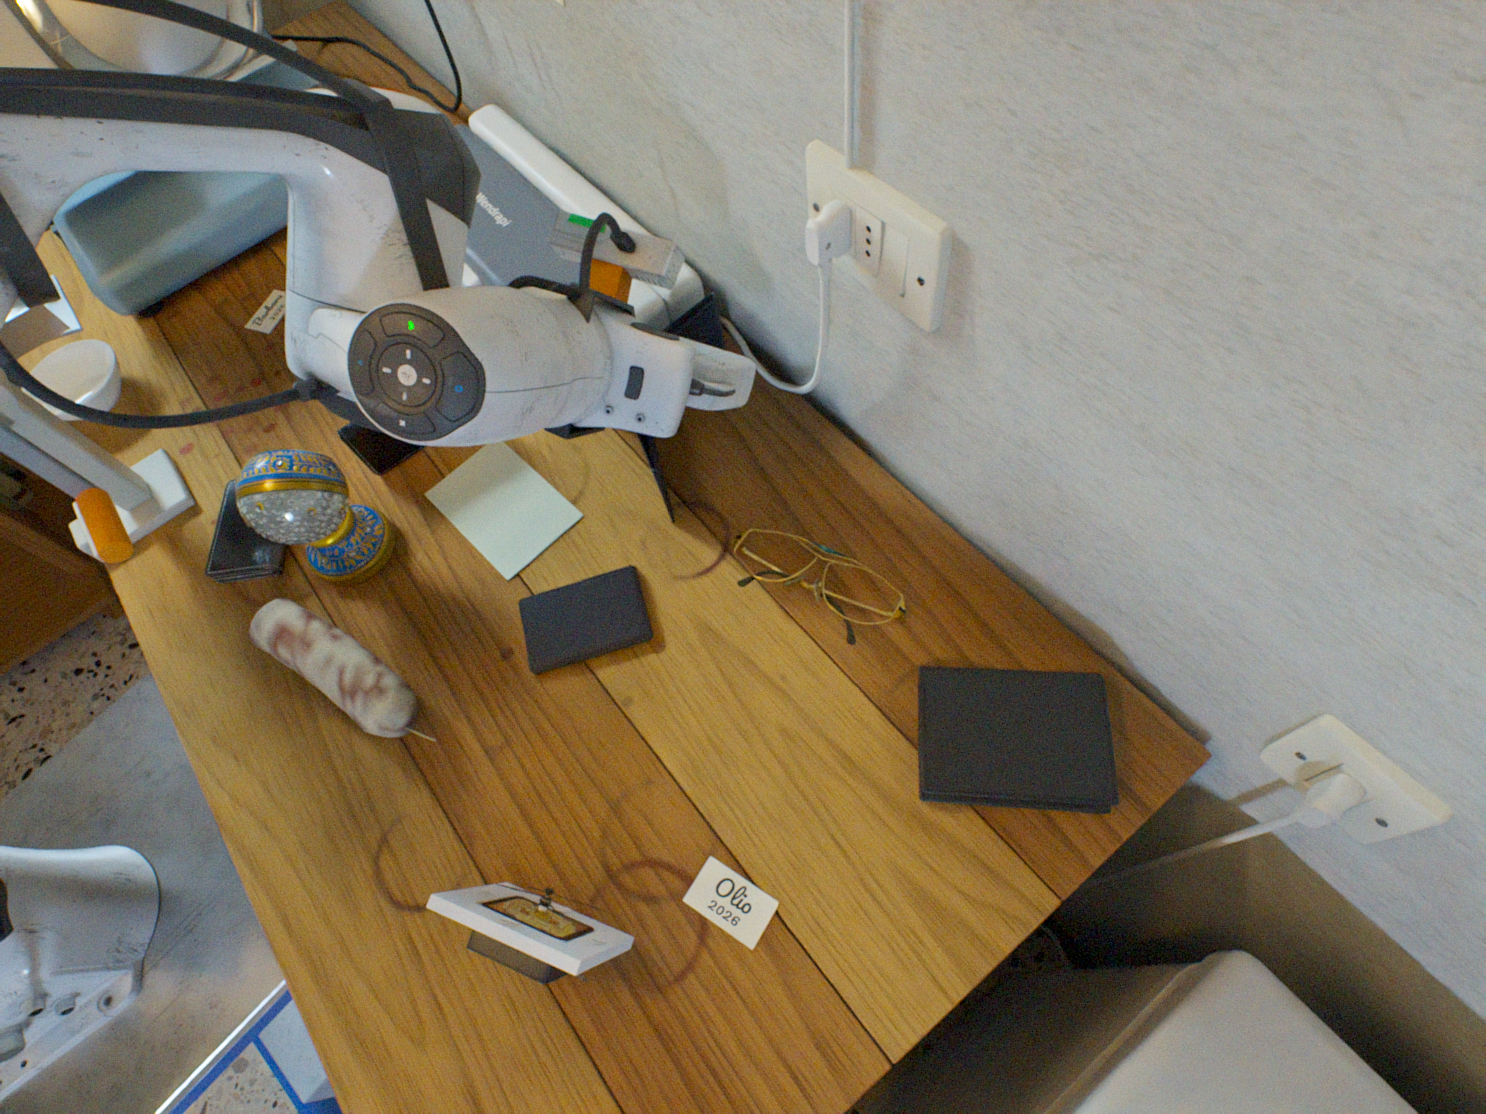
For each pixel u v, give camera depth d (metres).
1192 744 0.555
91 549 0.747
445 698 0.644
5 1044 0.660
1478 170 0.246
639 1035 0.518
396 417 0.415
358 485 0.755
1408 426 0.313
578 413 0.517
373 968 0.557
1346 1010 0.651
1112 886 0.918
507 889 0.550
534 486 0.726
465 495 0.732
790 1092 0.493
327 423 0.796
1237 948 0.747
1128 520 0.486
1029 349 0.462
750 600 0.649
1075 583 0.579
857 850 0.552
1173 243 0.346
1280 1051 0.495
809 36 0.448
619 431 0.744
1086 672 0.587
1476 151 0.243
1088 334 0.418
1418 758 0.416
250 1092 1.326
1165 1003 0.543
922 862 0.543
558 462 0.737
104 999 0.715
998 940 0.516
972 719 0.560
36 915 0.652
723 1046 0.509
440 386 0.406
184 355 0.868
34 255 0.342
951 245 0.461
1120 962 1.081
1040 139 0.367
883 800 0.565
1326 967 0.633
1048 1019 0.765
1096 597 0.568
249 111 0.385
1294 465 0.366
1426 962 0.522
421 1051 0.530
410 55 1.113
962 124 0.399
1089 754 0.539
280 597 0.709
